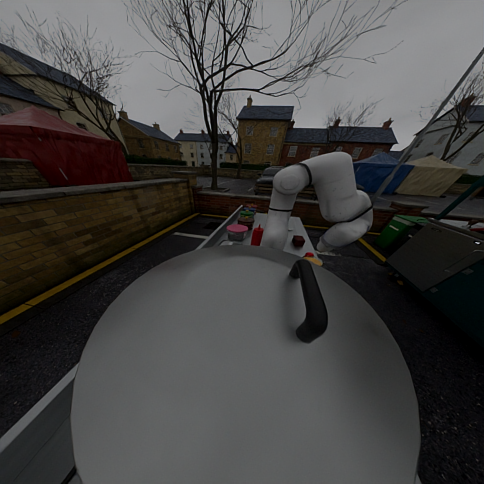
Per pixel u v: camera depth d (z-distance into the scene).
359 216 0.374
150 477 0.068
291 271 0.175
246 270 0.180
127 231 1.950
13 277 1.108
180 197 2.917
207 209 3.490
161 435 0.076
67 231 1.352
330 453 0.075
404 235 2.103
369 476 0.072
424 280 1.341
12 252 1.076
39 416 0.203
